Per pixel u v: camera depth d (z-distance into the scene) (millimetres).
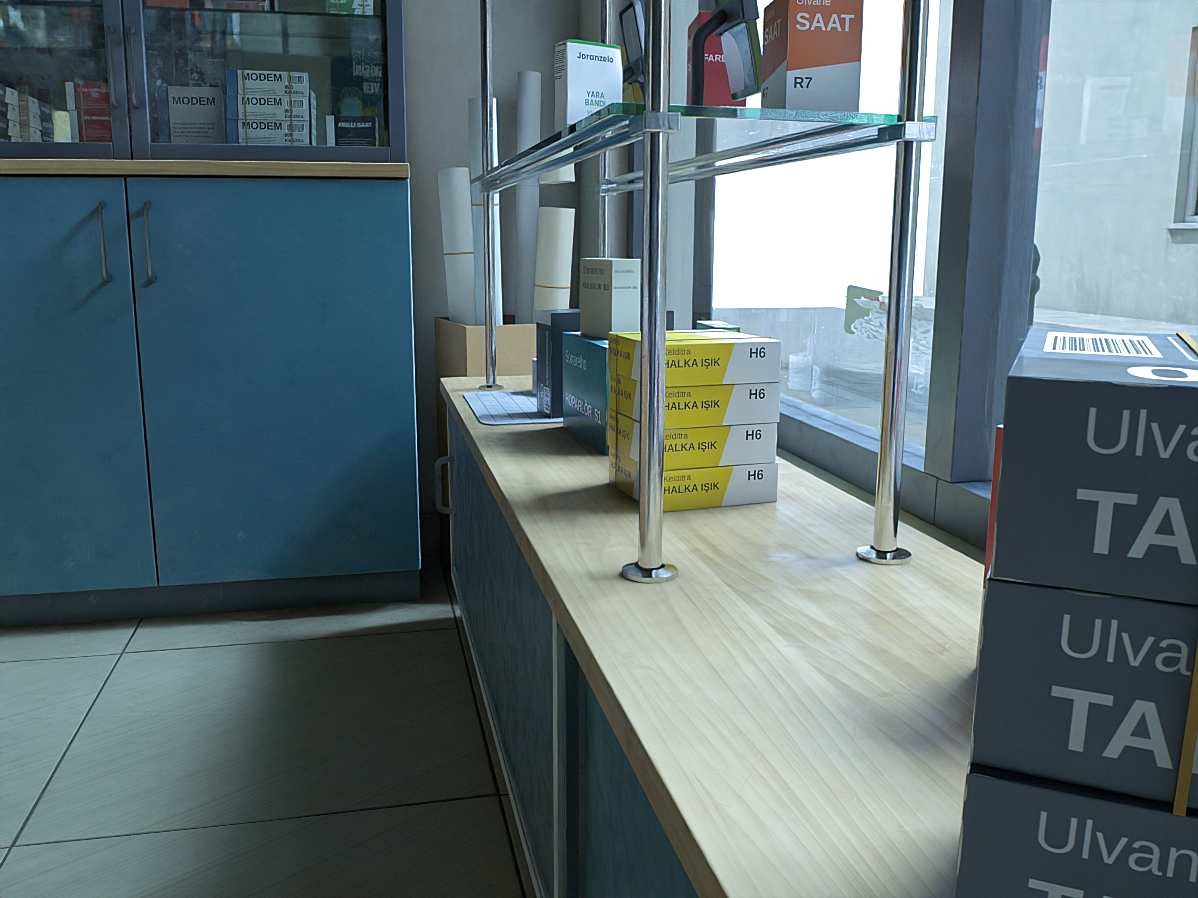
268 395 1840
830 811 450
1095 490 249
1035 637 263
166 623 1905
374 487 1917
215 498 1854
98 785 1333
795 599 719
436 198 2177
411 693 1620
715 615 688
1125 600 251
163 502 1834
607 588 741
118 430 1792
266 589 1966
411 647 1805
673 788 469
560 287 2009
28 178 1680
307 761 1403
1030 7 867
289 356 1835
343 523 1917
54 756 1405
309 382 1852
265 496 1874
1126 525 248
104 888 1116
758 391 959
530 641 997
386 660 1747
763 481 980
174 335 1783
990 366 926
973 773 272
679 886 581
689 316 2129
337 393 1868
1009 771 273
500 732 1274
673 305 2116
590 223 2142
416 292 2206
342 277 1830
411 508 1941
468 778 1363
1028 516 257
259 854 1186
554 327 1402
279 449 1863
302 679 1667
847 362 6114
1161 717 252
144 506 1827
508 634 1165
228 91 1871
